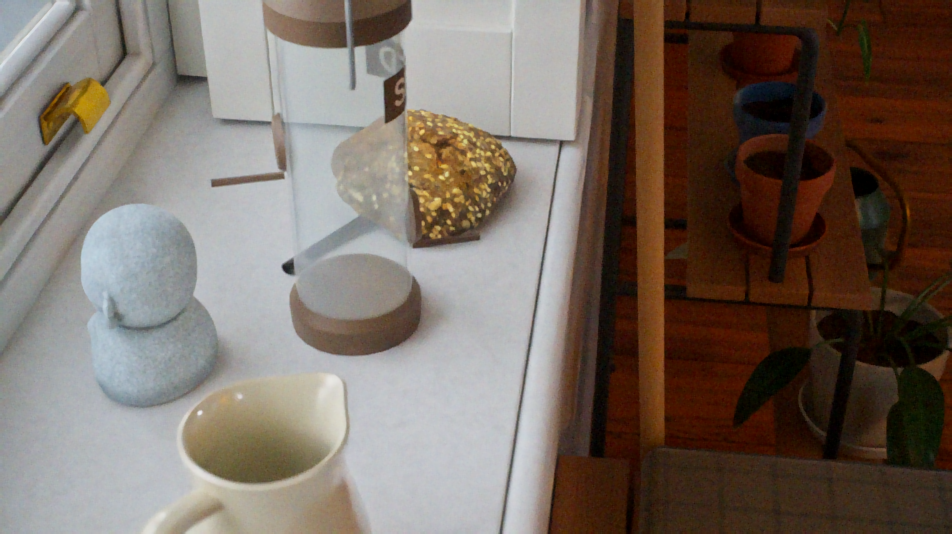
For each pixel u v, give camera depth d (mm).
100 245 718
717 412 2193
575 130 974
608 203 1394
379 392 765
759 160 1470
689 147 1646
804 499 1292
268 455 633
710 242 1482
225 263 866
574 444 1914
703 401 2215
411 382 772
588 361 2067
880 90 3072
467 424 744
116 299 723
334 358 789
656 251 1273
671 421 2176
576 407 1977
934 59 3195
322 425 610
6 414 750
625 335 2354
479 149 906
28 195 843
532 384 772
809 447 1667
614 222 1404
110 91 952
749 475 1318
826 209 1535
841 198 1554
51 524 684
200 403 593
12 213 827
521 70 952
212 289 843
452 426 742
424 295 839
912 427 1381
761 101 1579
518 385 770
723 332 2361
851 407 1614
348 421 585
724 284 1419
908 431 1378
